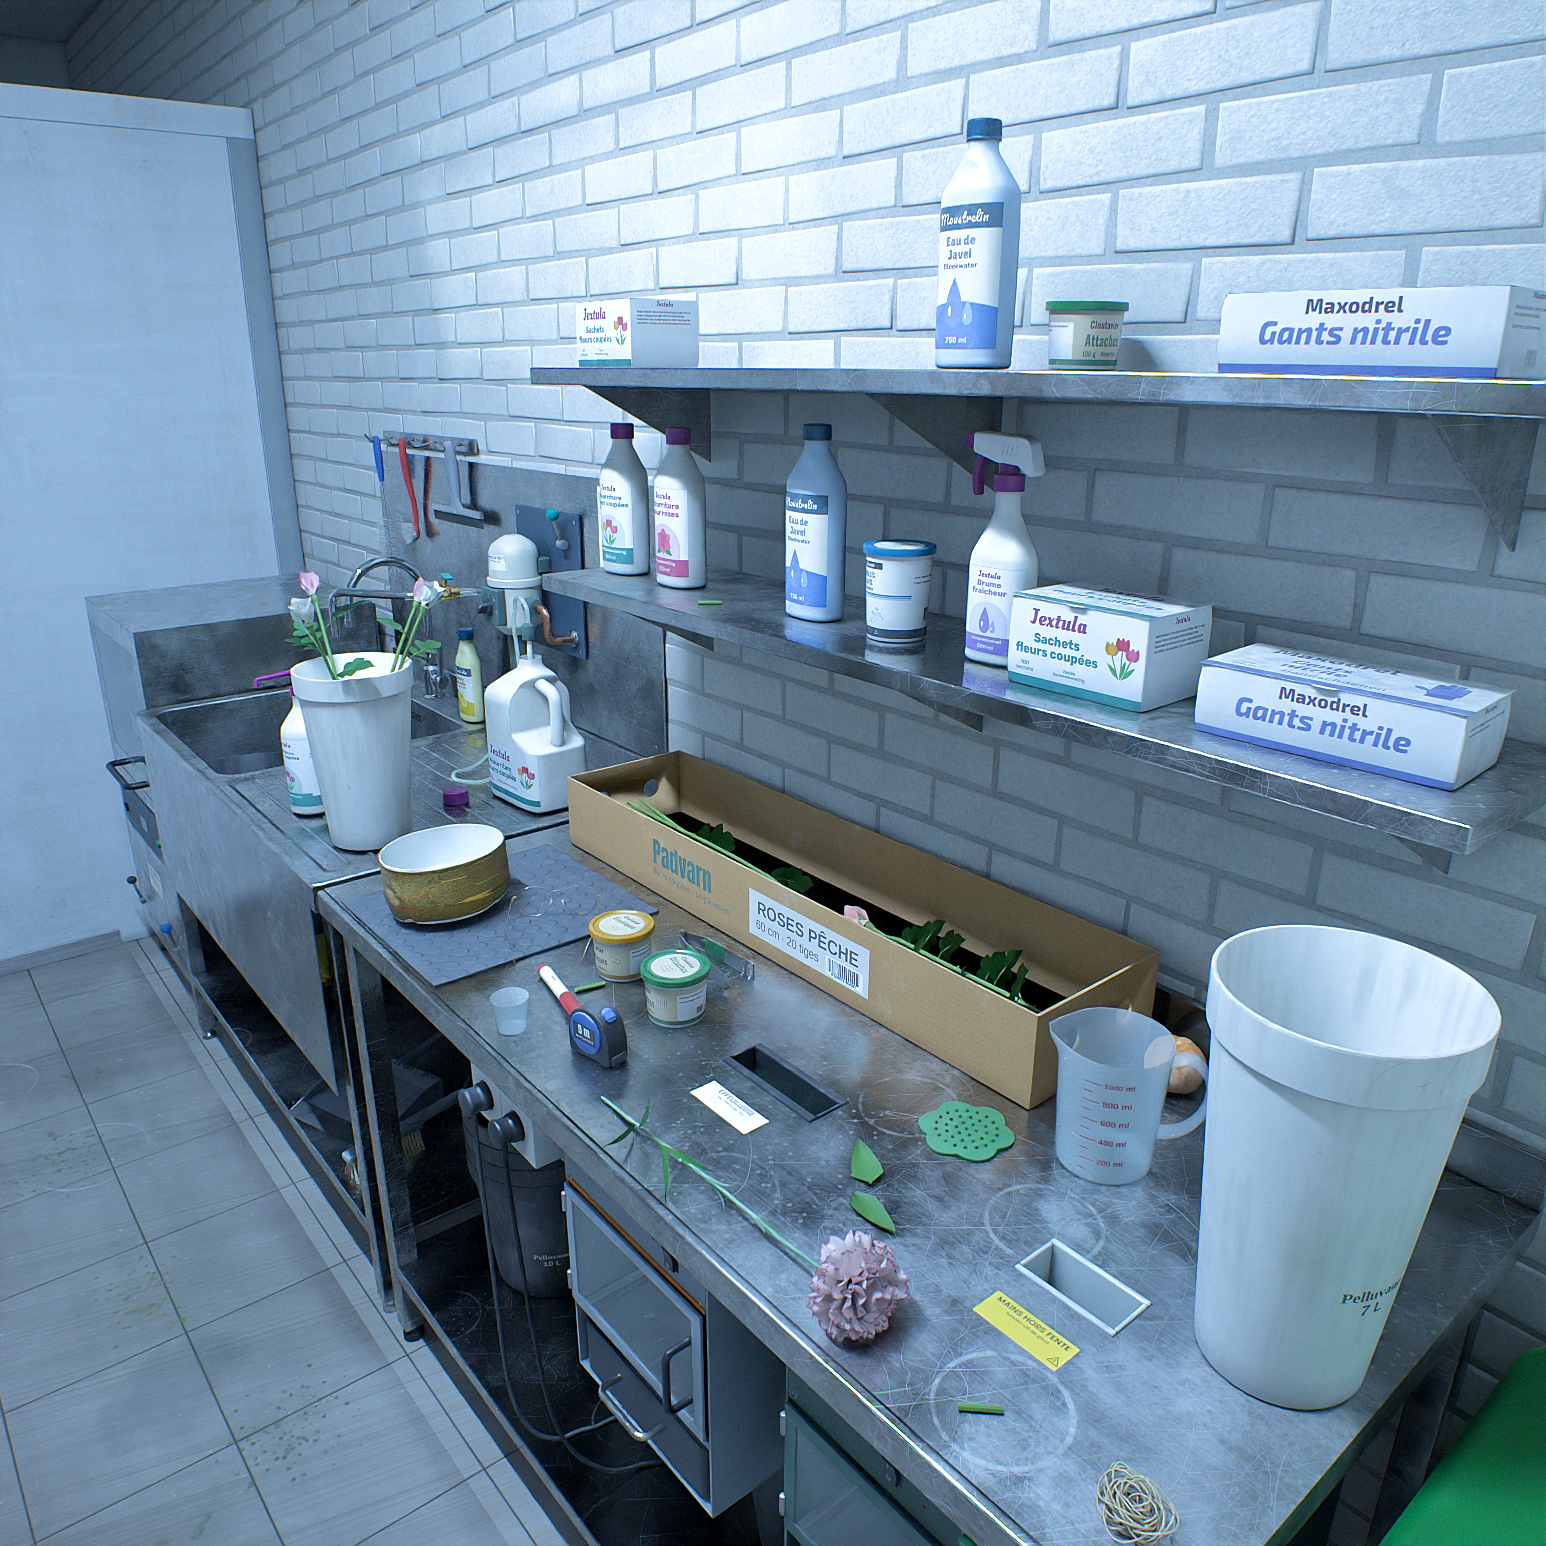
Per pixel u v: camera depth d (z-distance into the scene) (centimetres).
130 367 317.4
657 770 209.4
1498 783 95.6
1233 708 105.9
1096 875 149.3
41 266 297.9
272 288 335.9
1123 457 133.6
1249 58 112.8
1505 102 97.2
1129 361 130.4
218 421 335.5
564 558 233.9
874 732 176.4
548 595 242.1
